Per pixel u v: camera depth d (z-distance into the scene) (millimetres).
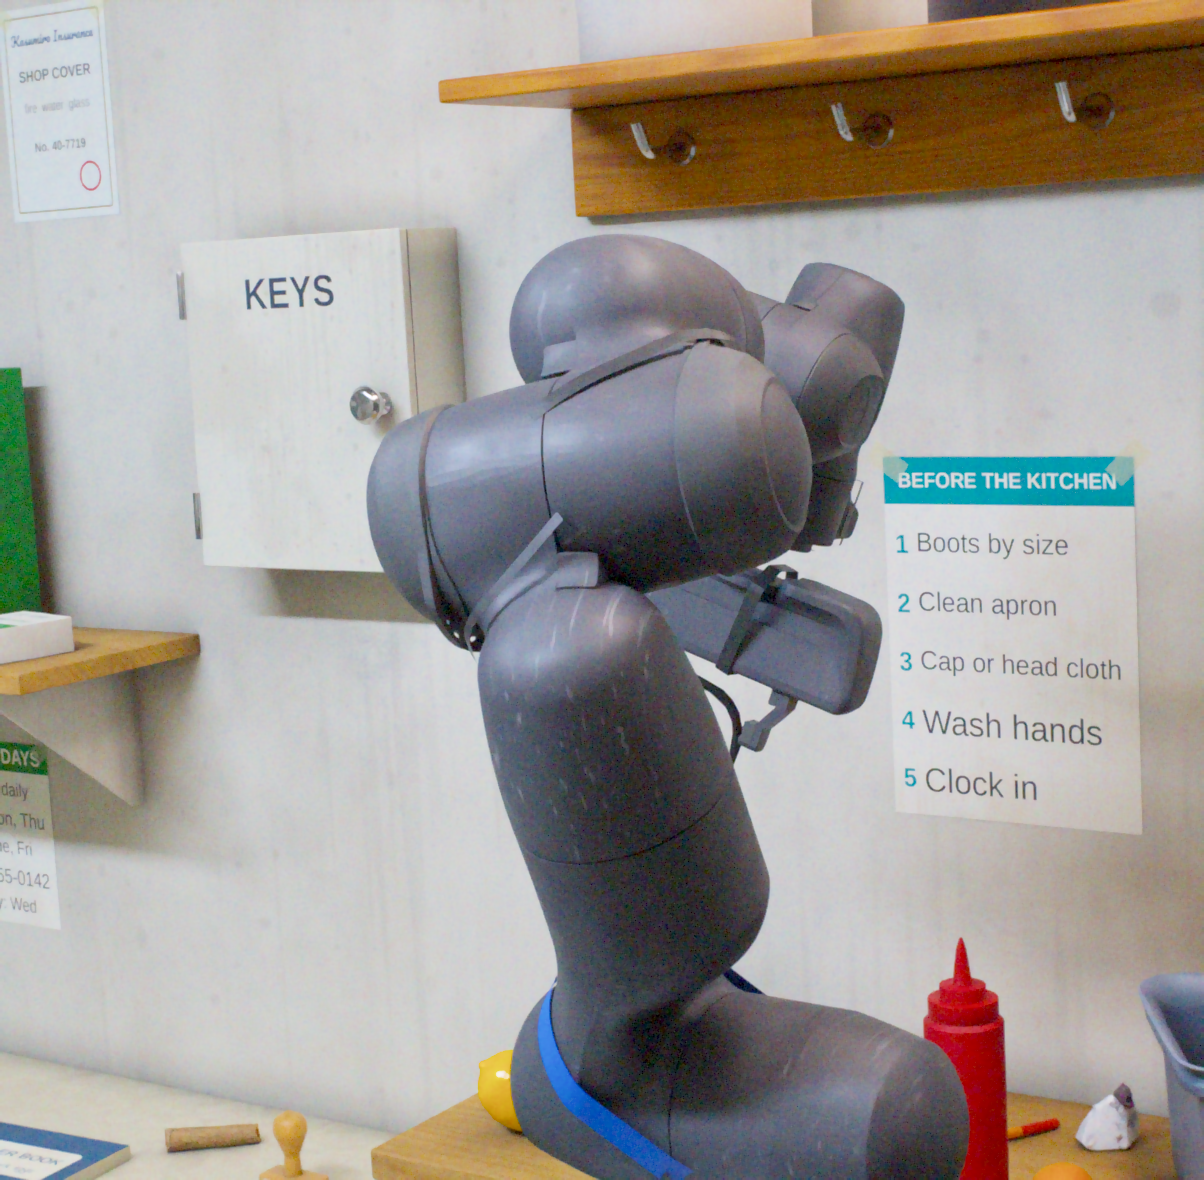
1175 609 1758
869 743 1921
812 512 1552
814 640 1566
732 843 1097
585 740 1047
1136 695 1784
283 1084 2351
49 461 2419
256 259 2115
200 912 2384
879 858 1931
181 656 2311
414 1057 2248
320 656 2246
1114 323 1755
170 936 2414
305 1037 2325
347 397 2077
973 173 1783
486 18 2037
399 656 2190
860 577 1905
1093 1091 1850
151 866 2415
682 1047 1169
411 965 2234
